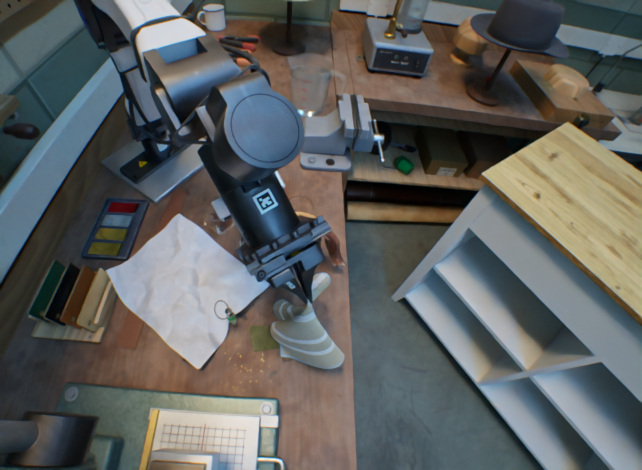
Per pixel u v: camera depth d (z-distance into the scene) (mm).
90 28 336
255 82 194
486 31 852
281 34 1166
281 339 435
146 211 623
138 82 461
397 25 930
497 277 1108
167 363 463
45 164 502
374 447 1119
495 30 811
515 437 1159
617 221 695
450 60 1163
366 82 991
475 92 991
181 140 237
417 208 1702
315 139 703
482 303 1043
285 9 1198
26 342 457
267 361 479
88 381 435
